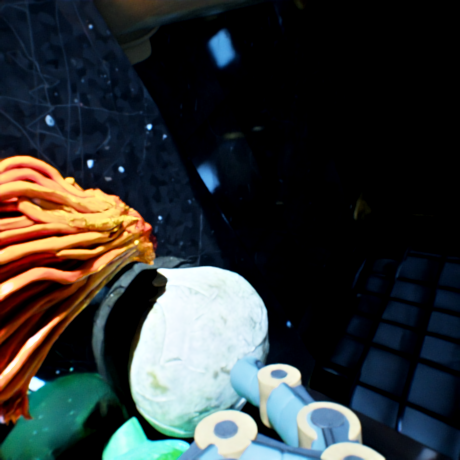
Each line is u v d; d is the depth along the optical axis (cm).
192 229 18.2
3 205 9.5
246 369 12.5
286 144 146.8
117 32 17.4
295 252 163.2
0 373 10.0
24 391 10.6
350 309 185.4
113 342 15.2
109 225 11.7
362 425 28.2
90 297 11.7
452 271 184.7
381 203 262.9
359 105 207.1
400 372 151.2
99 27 13.2
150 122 15.5
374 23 211.9
